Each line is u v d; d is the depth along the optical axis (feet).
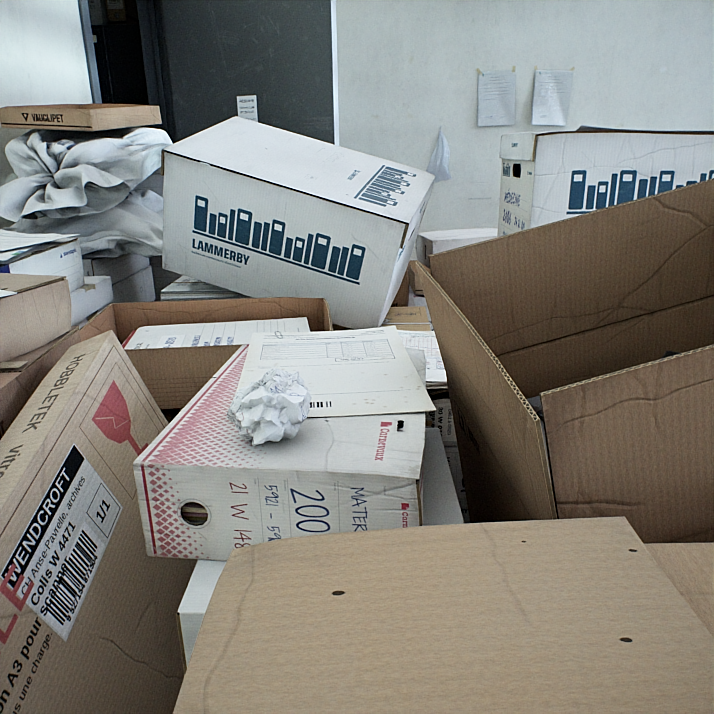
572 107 11.613
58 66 6.130
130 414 2.457
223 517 1.759
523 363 2.652
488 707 0.837
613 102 11.561
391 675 0.895
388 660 0.918
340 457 1.735
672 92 11.472
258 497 1.720
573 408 1.480
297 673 0.915
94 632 1.971
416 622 0.987
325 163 4.362
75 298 3.938
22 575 1.730
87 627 1.945
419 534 1.205
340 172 4.267
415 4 11.122
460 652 0.922
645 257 2.470
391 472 1.665
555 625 0.962
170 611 2.435
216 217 4.093
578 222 2.330
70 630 1.870
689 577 1.176
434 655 0.920
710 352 1.474
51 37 6.000
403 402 2.080
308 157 4.392
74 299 3.924
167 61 9.340
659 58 11.289
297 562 1.157
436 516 2.011
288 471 1.679
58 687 1.773
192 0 8.851
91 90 6.821
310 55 8.360
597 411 1.492
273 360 2.521
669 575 1.181
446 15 11.165
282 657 0.945
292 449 1.786
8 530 1.713
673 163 3.842
